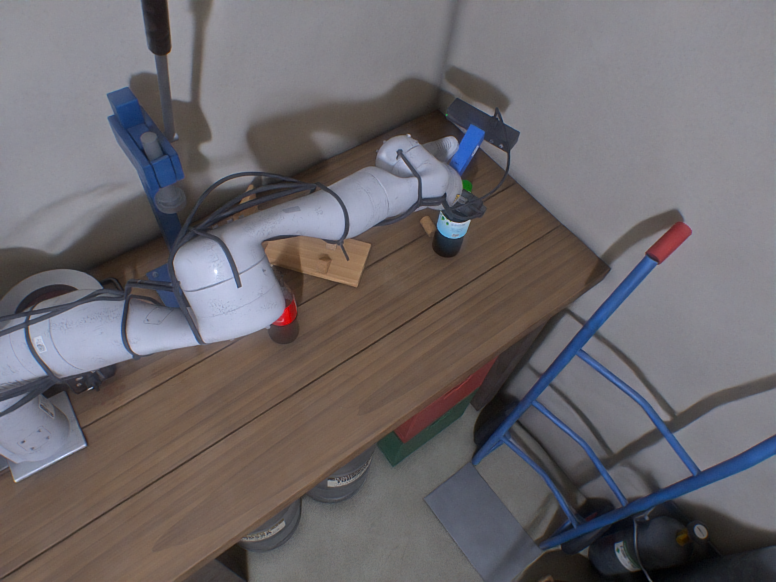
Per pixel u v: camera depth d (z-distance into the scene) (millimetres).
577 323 1437
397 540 1716
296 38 1040
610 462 1621
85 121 902
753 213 929
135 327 594
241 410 1006
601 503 1772
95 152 955
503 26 1165
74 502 903
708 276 1057
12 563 851
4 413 629
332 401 1029
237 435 981
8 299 958
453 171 882
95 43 822
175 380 1024
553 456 1876
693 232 1038
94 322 591
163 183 800
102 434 962
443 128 1436
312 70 1121
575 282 1218
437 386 1063
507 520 1769
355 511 1749
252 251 555
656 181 1049
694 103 920
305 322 1110
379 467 1826
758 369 1067
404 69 1293
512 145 912
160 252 1165
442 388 1062
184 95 981
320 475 959
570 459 1795
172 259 545
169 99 718
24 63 783
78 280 990
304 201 625
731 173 927
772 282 961
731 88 863
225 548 916
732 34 826
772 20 777
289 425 999
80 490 913
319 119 1239
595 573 1717
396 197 703
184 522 901
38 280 982
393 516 1751
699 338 1145
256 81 1055
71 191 982
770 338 1015
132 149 774
